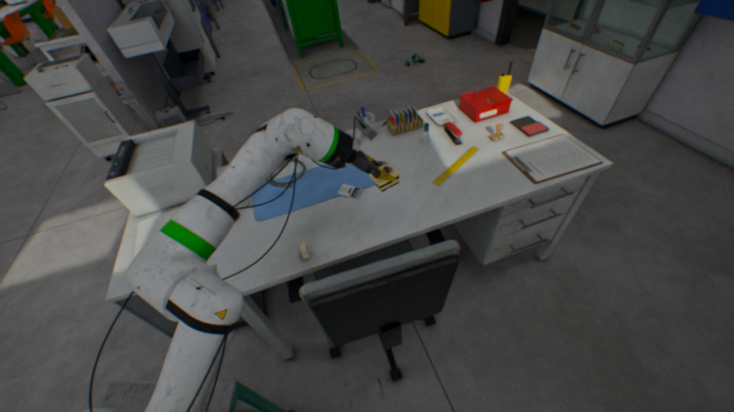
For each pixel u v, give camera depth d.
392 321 1.001
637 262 1.721
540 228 1.492
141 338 1.731
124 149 1.539
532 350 1.476
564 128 2.601
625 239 1.827
